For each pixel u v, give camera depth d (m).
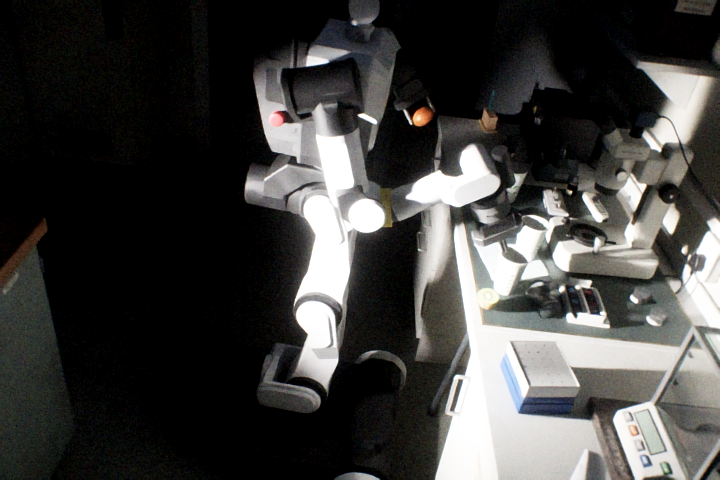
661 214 1.692
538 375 1.280
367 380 2.199
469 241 1.800
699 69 1.713
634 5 1.945
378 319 2.779
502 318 1.536
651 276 1.734
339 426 2.068
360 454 1.938
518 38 2.578
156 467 2.059
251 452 1.957
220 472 2.071
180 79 3.563
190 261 2.959
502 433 1.246
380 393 2.176
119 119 3.102
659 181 1.639
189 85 3.581
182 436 2.167
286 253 3.099
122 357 2.427
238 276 2.909
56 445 1.882
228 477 2.059
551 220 1.832
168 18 3.376
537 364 1.306
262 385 1.975
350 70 1.219
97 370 2.361
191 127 3.726
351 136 1.289
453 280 2.354
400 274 3.069
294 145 1.493
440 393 2.283
